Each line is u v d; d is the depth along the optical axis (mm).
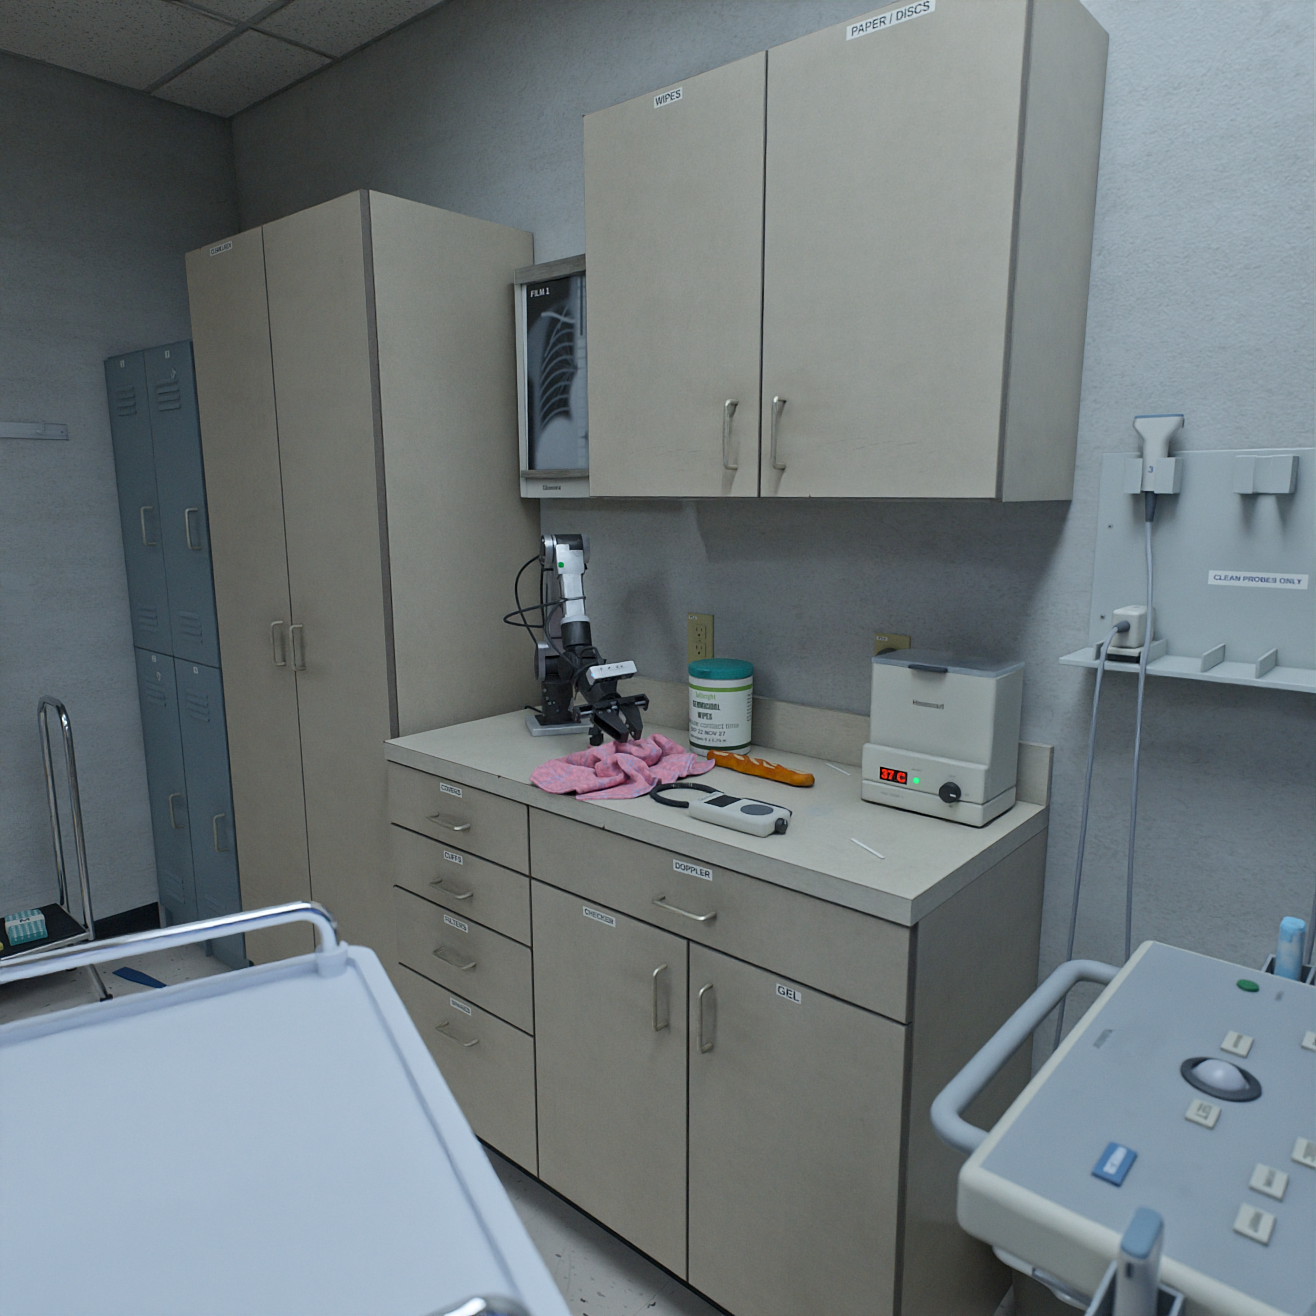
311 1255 594
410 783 1958
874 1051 1296
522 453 2199
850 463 1414
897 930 1246
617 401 1701
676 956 1520
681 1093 1556
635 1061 1619
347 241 1923
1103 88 1392
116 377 2761
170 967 2883
